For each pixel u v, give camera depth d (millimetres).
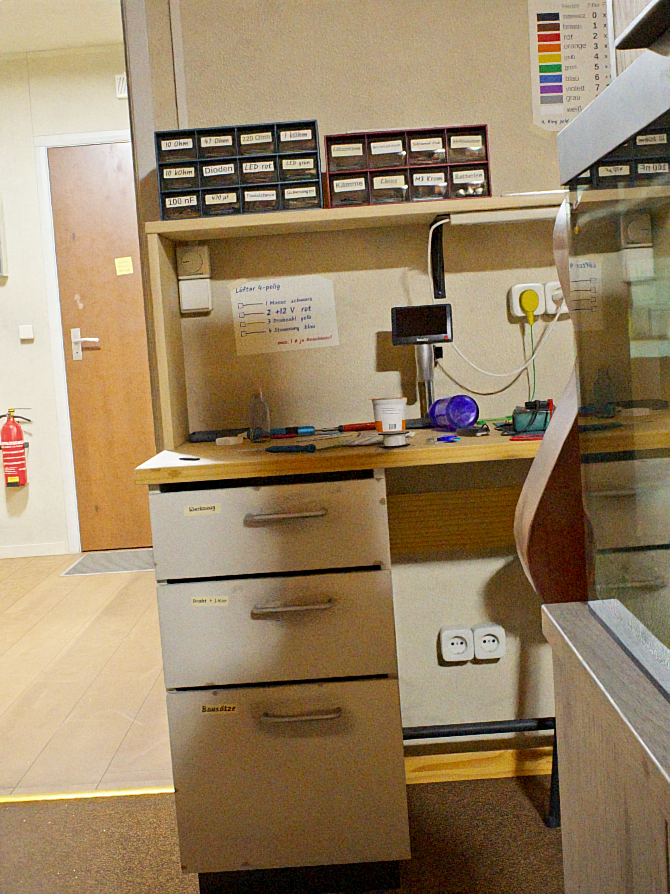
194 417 2675
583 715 781
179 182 2500
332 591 2100
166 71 2619
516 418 2208
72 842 2520
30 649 4244
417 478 2682
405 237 2643
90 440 6230
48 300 6163
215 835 2134
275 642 2107
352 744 2120
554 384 2665
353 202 2458
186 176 2374
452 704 2719
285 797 2128
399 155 2494
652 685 683
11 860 2447
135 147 2632
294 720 2080
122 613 4733
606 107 687
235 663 2111
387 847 2134
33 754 3106
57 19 5535
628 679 697
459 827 2462
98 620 4637
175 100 2624
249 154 2418
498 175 2632
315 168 2497
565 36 2608
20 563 6067
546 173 2631
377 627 2105
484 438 2169
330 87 2620
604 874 742
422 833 2446
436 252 2640
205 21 2611
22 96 6087
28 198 6125
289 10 2608
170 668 2112
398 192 2500
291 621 2105
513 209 2381
